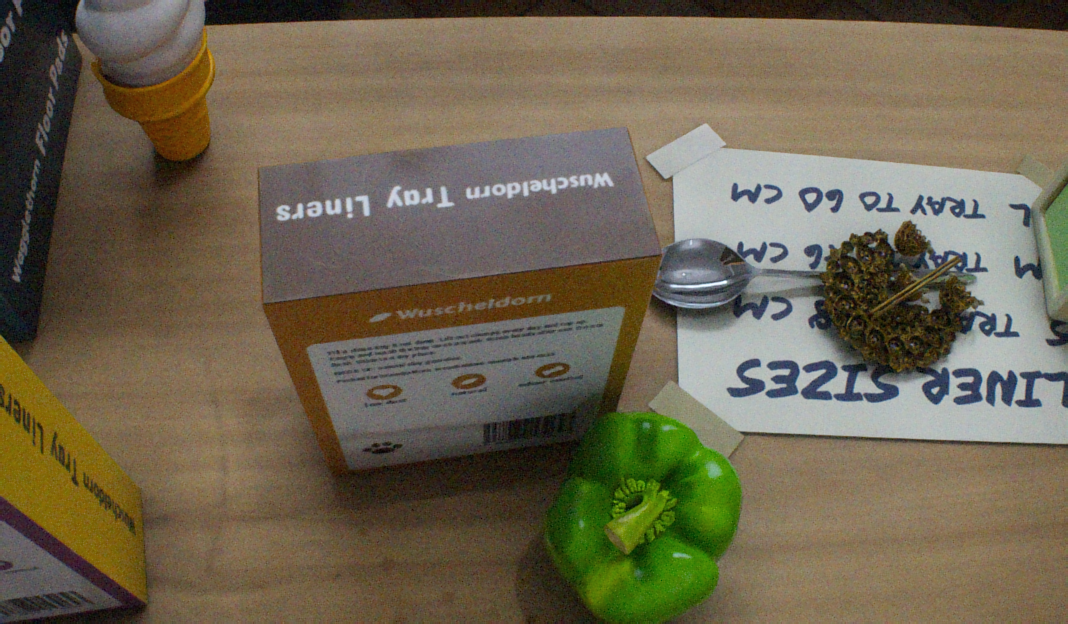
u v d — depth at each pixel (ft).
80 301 1.593
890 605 1.431
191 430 1.498
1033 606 1.438
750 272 1.653
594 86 1.883
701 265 1.679
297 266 1.030
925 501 1.515
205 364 1.554
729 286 1.655
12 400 0.996
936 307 1.684
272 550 1.417
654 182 1.780
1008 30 2.049
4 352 0.996
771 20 2.003
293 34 1.906
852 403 1.585
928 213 1.781
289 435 1.506
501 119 1.829
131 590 1.291
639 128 1.839
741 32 1.980
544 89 1.871
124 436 1.485
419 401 1.286
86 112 1.786
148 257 1.642
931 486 1.527
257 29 1.908
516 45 1.922
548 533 1.243
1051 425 1.585
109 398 1.514
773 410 1.570
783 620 1.413
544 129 1.824
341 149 1.775
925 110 1.913
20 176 1.522
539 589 1.416
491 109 1.840
